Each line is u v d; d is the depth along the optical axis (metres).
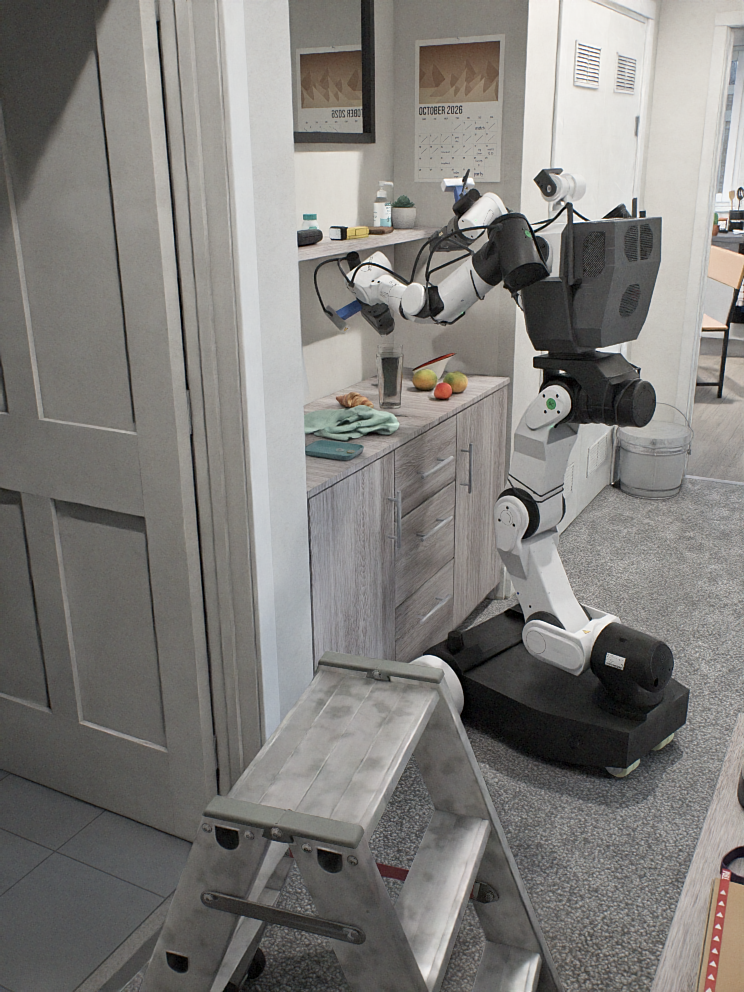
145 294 1.839
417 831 2.314
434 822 1.534
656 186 4.393
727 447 5.247
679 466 4.441
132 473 2.001
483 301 3.208
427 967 1.264
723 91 4.184
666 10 4.163
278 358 1.965
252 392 1.877
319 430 2.590
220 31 1.652
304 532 2.164
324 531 2.265
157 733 2.237
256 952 1.886
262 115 1.796
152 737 2.249
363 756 1.324
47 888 2.149
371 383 3.172
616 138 3.891
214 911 1.245
